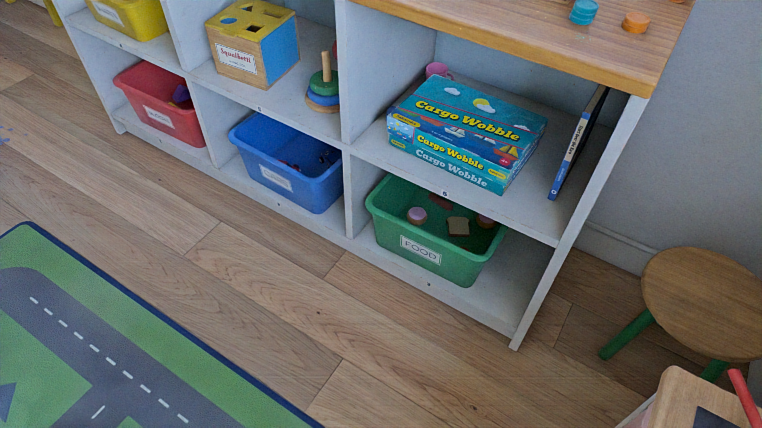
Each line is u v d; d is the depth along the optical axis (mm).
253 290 1302
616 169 1192
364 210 1278
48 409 1089
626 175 1188
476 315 1240
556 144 1062
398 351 1197
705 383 622
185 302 1275
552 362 1185
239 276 1330
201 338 1210
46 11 2236
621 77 629
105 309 1253
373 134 1073
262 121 1405
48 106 1791
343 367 1168
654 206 1200
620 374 1168
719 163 1048
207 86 1202
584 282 1335
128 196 1511
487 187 963
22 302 1262
